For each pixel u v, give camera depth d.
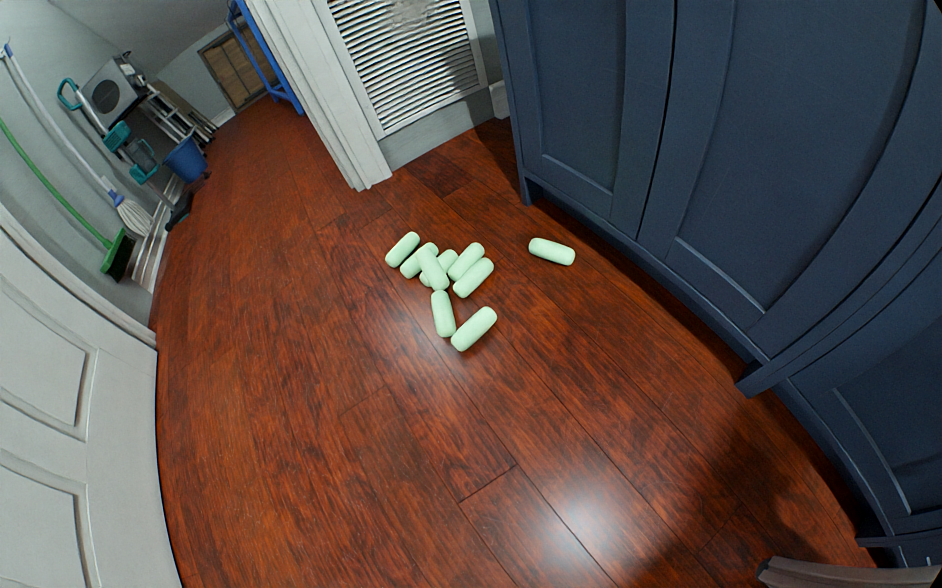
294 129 1.434
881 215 0.099
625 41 0.249
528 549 0.342
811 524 0.203
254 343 0.661
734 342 0.400
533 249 0.587
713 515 0.290
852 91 0.081
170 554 0.367
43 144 0.428
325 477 0.458
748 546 0.239
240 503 0.448
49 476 0.187
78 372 0.399
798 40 0.099
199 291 0.854
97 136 0.827
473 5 0.651
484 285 0.599
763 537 0.236
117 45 1.010
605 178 0.431
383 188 0.860
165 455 0.536
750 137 0.200
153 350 0.728
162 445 0.555
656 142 0.303
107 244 0.730
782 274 0.239
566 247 0.563
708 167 0.266
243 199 1.122
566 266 0.580
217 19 1.715
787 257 0.224
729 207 0.269
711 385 0.394
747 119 0.192
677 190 0.318
